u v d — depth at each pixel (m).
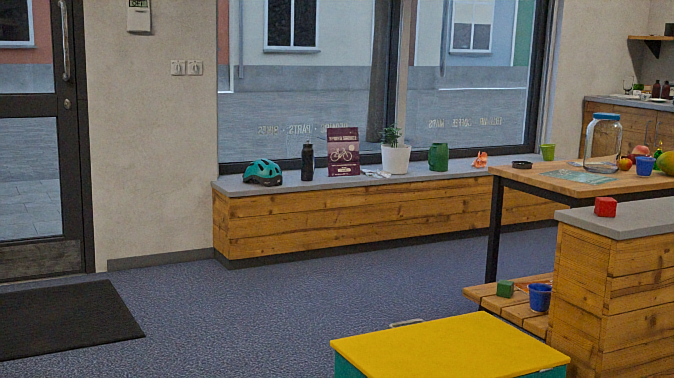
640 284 2.078
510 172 3.285
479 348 2.142
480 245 4.712
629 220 2.083
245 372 2.888
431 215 4.629
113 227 3.966
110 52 3.760
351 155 4.411
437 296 3.782
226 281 3.904
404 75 4.710
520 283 2.670
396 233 4.528
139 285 3.804
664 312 2.161
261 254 4.109
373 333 2.224
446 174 4.599
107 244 3.970
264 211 4.060
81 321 3.313
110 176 3.898
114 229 3.971
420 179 4.511
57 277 3.876
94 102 3.776
